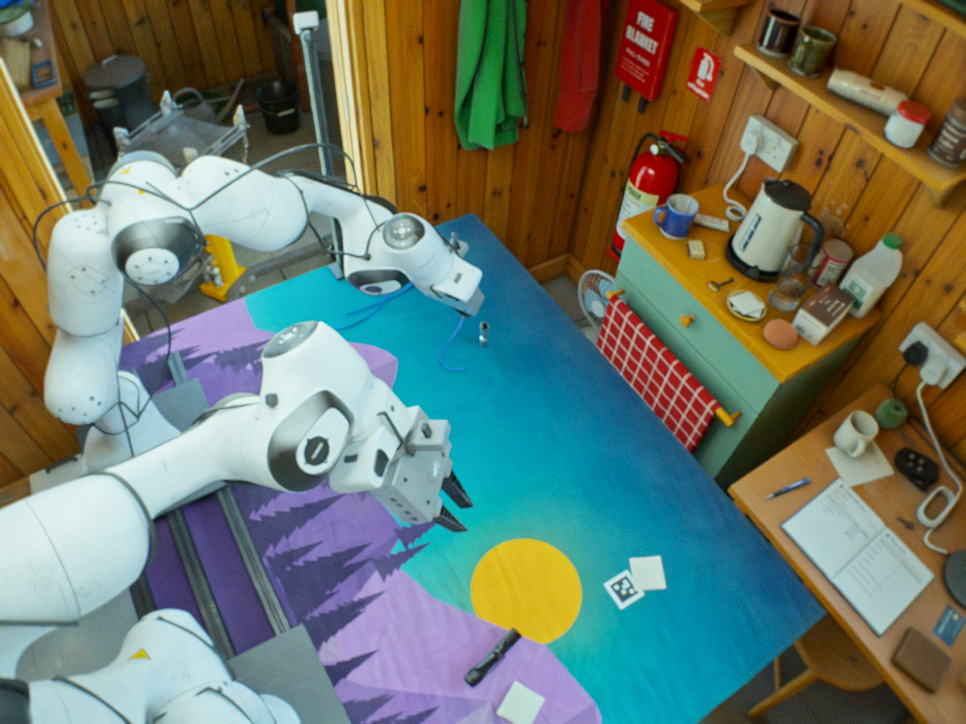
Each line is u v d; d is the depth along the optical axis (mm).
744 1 1488
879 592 1243
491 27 1601
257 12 3599
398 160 1947
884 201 1421
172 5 3306
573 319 2692
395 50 1671
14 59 2246
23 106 2142
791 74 1351
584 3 1755
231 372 1488
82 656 1771
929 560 1297
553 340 1584
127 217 808
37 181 1393
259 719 810
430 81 1800
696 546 1265
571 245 2751
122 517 514
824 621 1498
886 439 1495
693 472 1370
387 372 1506
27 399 1802
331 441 663
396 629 1146
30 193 1391
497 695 1080
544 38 1892
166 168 897
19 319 1610
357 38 1588
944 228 1309
